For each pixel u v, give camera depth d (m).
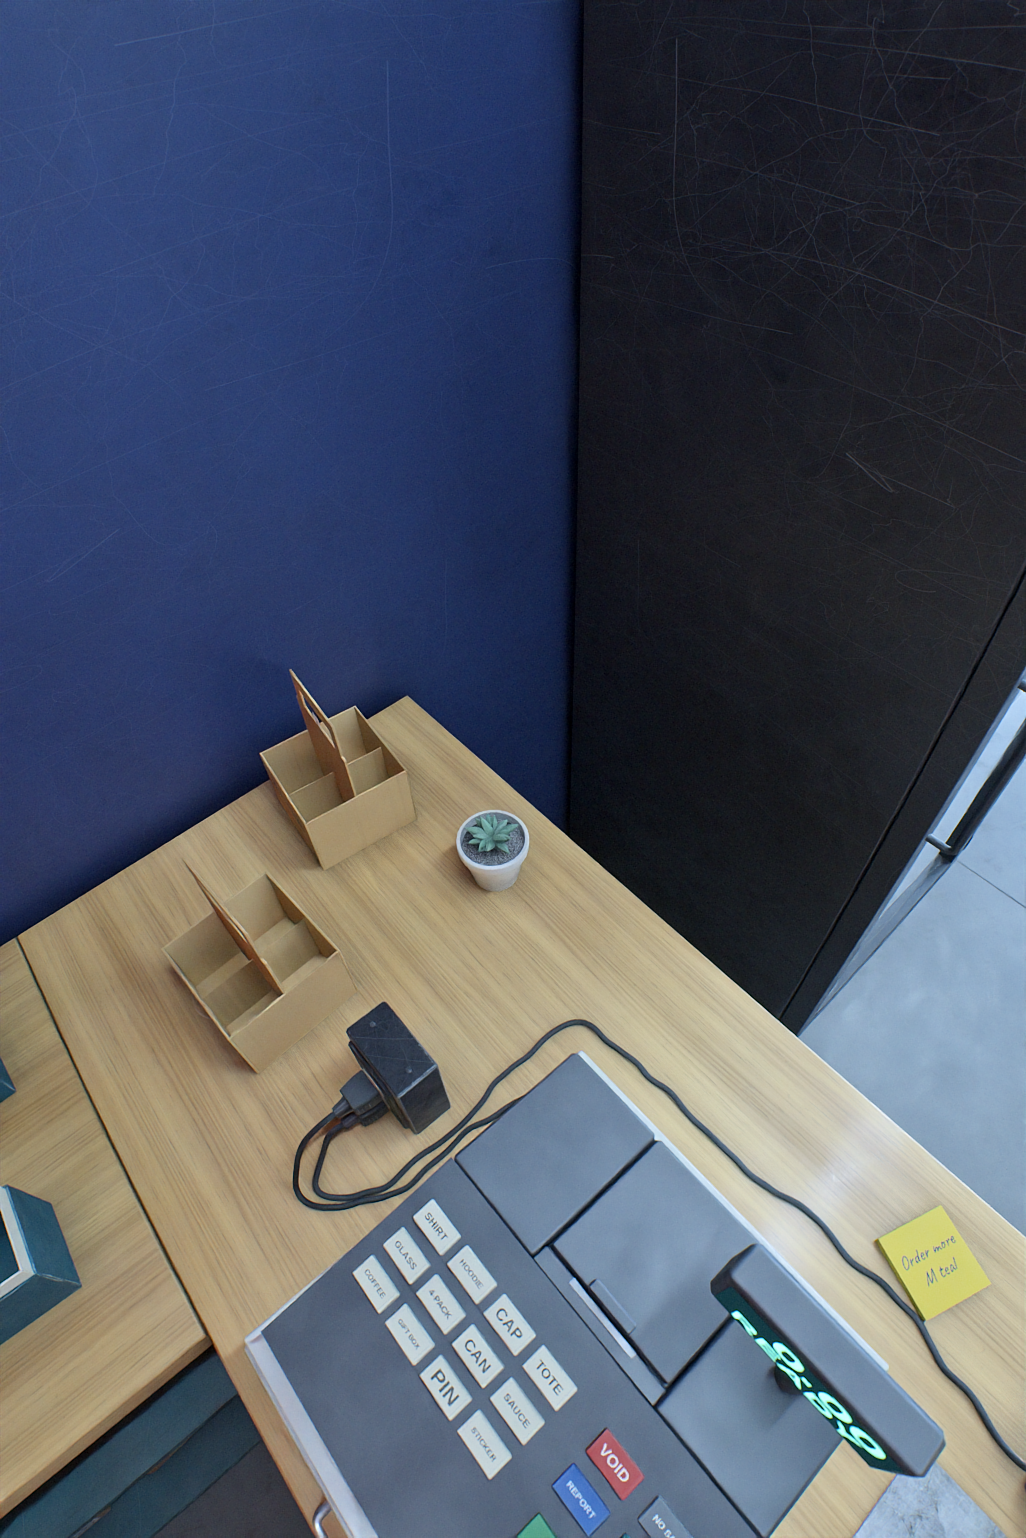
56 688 0.873
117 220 0.652
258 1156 0.807
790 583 0.991
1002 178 0.583
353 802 0.991
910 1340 0.659
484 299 0.950
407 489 1.048
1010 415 0.677
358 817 1.016
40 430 0.711
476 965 0.942
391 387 0.939
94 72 0.579
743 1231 0.594
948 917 1.943
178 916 1.010
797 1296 0.447
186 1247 0.750
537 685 1.527
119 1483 0.951
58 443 0.728
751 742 1.217
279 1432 0.645
